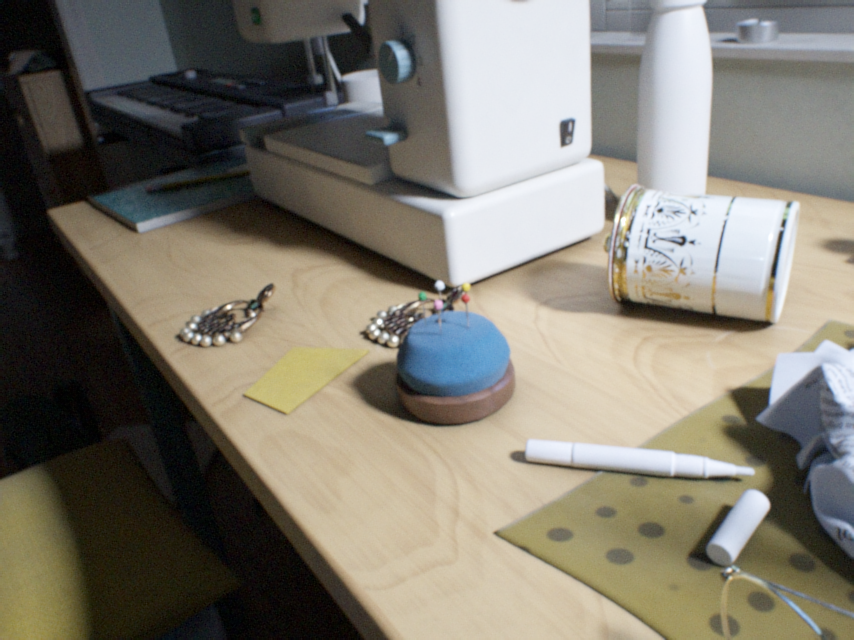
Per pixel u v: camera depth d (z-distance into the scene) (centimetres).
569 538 30.8
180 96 143.1
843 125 62.7
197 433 174.4
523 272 56.8
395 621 28.0
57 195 240.0
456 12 46.0
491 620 27.6
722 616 23.7
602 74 82.9
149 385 99.3
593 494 33.1
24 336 244.3
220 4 171.0
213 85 141.4
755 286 42.2
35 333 245.5
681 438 36.0
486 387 38.9
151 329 55.0
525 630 27.0
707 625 26.2
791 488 32.0
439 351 38.1
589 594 28.1
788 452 34.2
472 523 32.4
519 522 32.0
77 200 236.2
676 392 39.7
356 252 65.0
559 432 37.7
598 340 45.9
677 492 32.6
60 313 259.0
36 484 74.3
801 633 25.5
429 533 32.1
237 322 52.5
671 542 30.0
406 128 53.7
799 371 35.7
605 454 34.0
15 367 223.8
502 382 39.4
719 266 42.8
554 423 38.4
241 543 142.3
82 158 233.1
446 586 29.3
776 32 67.6
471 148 50.0
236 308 56.8
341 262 63.1
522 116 51.5
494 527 32.0
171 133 116.9
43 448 106.4
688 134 57.1
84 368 217.9
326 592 128.6
